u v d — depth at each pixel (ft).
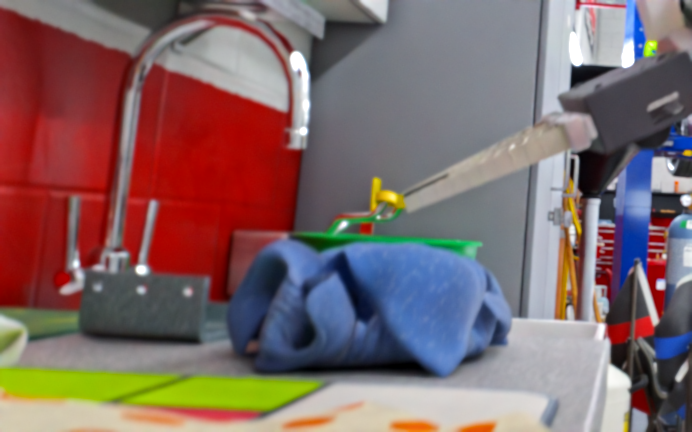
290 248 1.503
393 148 5.426
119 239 3.172
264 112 4.845
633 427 15.077
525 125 5.477
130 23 3.533
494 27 5.540
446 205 5.400
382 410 1.012
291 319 1.402
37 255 3.057
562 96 1.980
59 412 0.770
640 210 20.003
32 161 3.005
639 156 20.124
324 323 1.364
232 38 4.419
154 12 3.702
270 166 4.965
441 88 5.481
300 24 3.932
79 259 3.291
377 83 5.468
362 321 1.491
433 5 5.539
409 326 1.421
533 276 5.520
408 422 0.956
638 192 20.033
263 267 1.484
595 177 9.900
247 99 4.626
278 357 1.358
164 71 3.805
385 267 1.456
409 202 1.756
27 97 2.963
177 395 1.124
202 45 4.121
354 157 5.410
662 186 39.464
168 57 3.831
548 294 6.622
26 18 2.937
